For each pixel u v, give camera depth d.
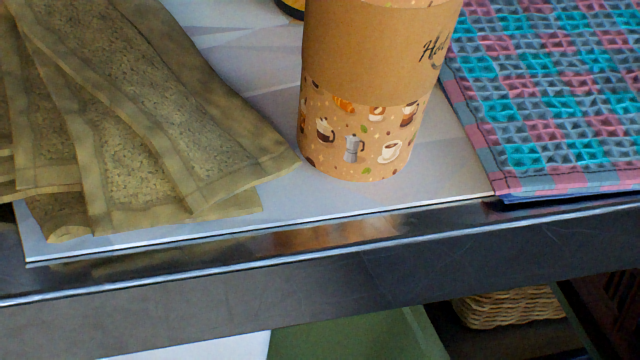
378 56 0.574
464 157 0.660
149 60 0.635
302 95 0.623
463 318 1.504
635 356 1.027
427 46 0.577
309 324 1.280
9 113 0.605
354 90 0.590
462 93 0.684
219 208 0.597
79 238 0.584
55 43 0.631
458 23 0.729
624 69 0.719
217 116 0.632
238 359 0.714
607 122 0.683
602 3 0.763
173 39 0.661
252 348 0.712
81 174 0.582
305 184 0.630
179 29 0.673
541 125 0.673
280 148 0.630
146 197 0.588
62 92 0.612
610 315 1.056
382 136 0.612
